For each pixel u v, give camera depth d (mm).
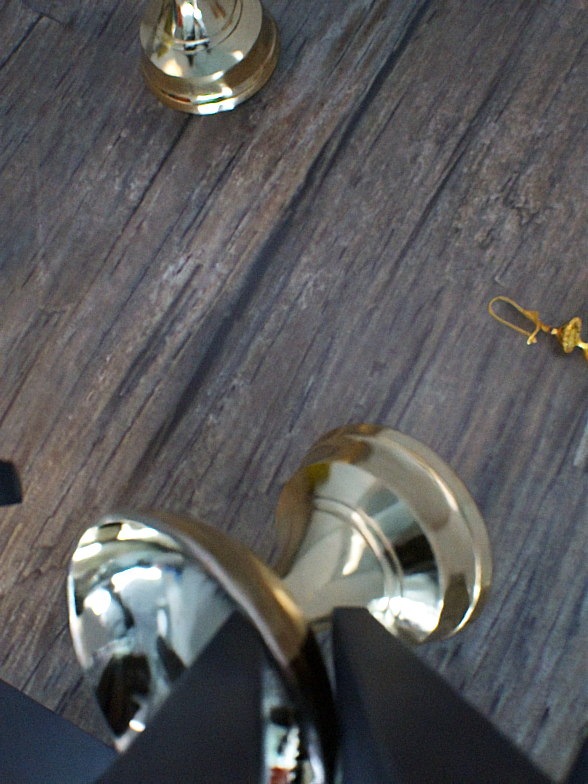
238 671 82
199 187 252
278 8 267
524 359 219
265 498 219
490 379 219
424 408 220
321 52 259
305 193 245
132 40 273
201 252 245
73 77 272
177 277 244
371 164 245
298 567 136
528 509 208
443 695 73
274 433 224
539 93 243
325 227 241
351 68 256
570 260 226
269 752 126
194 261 244
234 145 254
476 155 240
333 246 238
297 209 244
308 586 133
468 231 233
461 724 66
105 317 243
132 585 138
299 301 235
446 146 242
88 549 127
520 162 237
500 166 237
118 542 129
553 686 195
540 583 202
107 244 251
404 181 241
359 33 259
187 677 81
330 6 264
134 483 227
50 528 227
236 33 242
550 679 195
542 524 206
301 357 230
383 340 227
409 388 222
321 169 247
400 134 246
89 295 247
